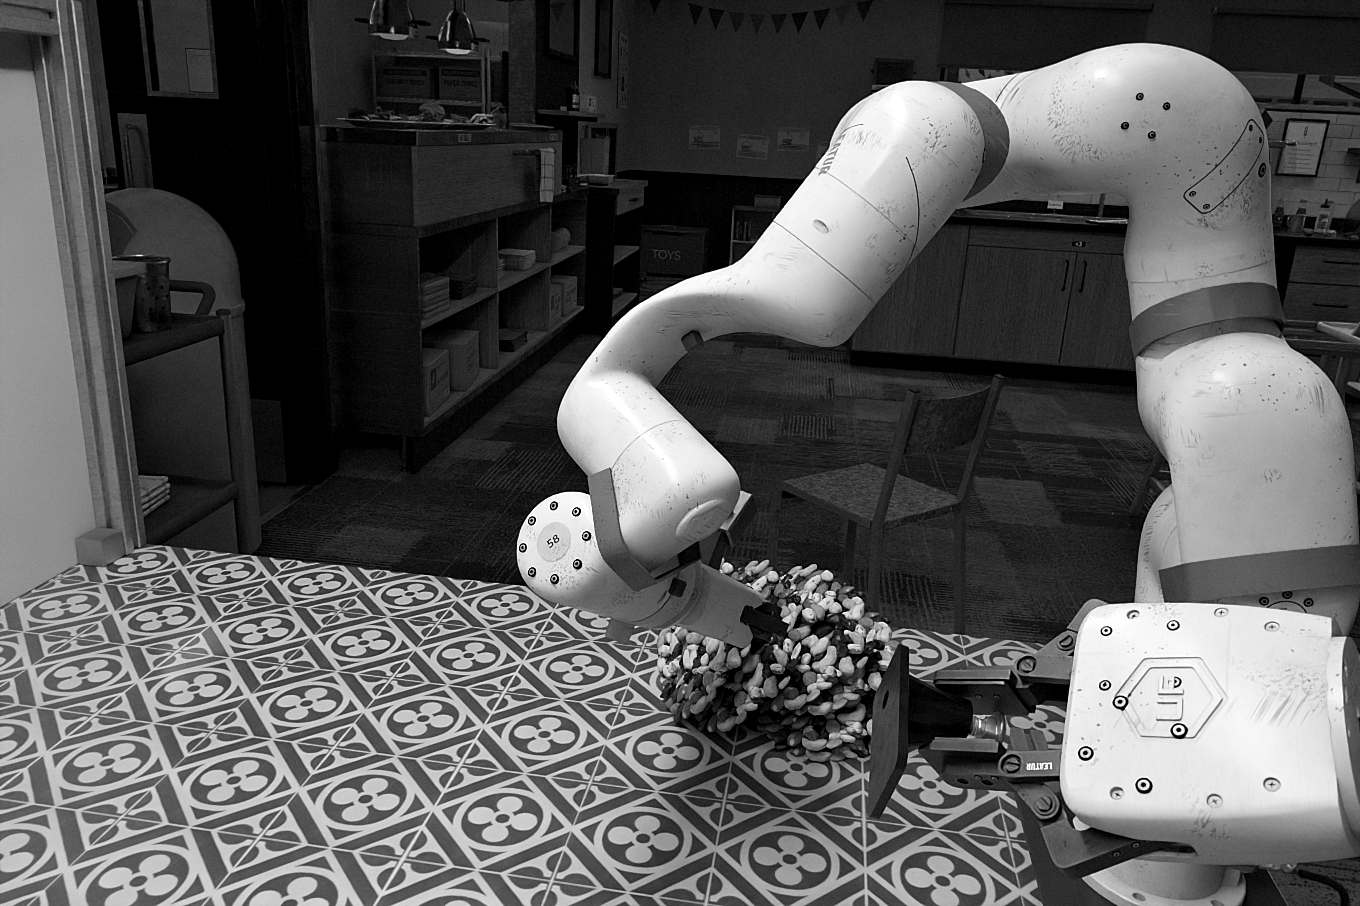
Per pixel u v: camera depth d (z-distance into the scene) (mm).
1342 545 576
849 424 4830
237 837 817
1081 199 6294
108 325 1243
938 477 4137
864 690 946
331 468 3806
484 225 4495
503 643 1139
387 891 768
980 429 2473
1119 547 3507
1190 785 386
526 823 850
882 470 2759
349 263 3644
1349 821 366
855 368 5999
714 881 796
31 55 1132
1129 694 422
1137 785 396
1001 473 4228
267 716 980
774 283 618
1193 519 594
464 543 3262
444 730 973
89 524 1292
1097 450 4619
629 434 658
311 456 3663
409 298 3654
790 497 2695
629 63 8993
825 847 840
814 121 9095
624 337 681
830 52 8909
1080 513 3813
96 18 7734
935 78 8864
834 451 4406
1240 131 575
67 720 958
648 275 9284
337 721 978
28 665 1047
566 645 1142
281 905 749
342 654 1099
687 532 649
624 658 1121
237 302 2914
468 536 3318
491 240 4511
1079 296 5724
